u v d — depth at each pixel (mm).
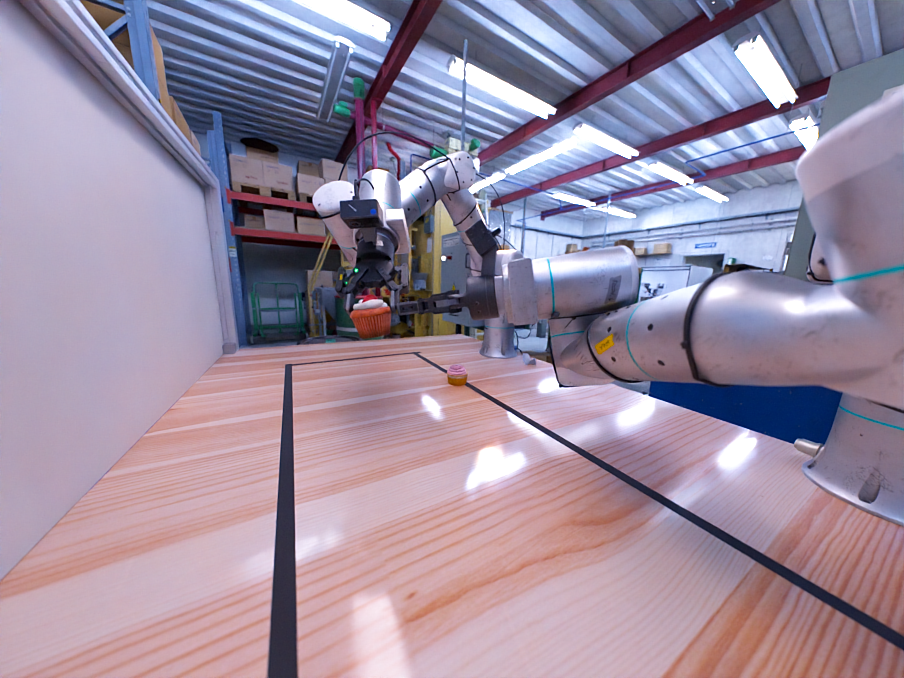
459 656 225
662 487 423
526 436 556
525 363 1068
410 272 4259
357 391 758
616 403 728
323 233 4874
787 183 6502
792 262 849
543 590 275
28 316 317
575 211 9500
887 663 228
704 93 3713
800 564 309
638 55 3069
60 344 357
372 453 486
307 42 3095
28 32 346
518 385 839
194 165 815
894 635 247
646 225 9015
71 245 387
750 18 2631
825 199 181
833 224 180
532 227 9207
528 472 449
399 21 2803
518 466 463
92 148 444
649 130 4613
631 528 349
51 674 208
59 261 365
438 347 1307
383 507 371
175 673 210
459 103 4065
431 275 4212
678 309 277
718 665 224
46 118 362
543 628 245
